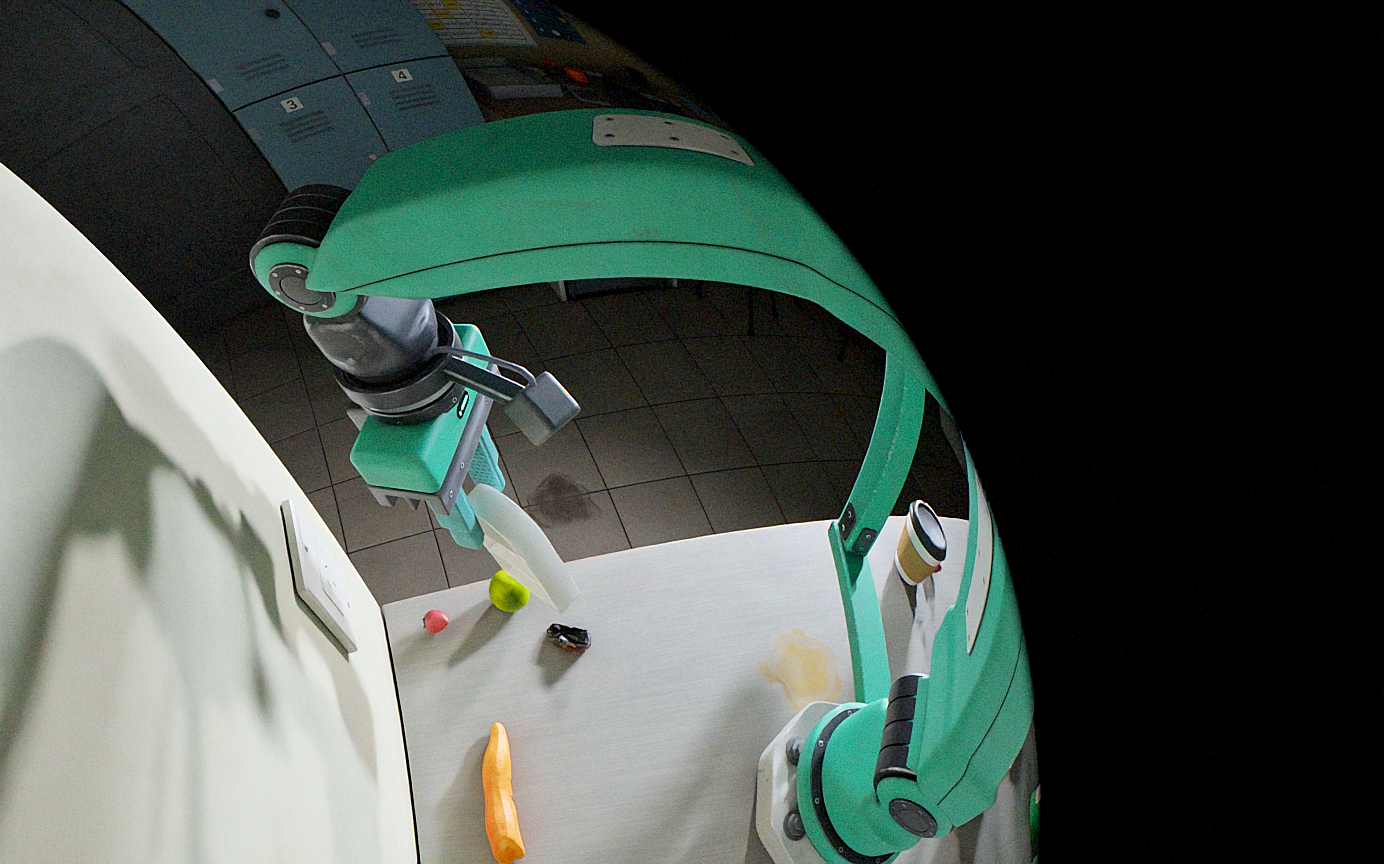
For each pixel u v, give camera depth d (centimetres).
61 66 88.2
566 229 9.8
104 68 89.9
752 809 38.5
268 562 34.0
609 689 48.3
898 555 24.1
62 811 16.5
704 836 41.4
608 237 9.0
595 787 48.4
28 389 17.8
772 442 85.6
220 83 76.7
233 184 135.1
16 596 16.2
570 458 124.0
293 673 34.0
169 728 21.7
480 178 10.1
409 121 78.8
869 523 21.0
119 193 140.0
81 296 21.8
